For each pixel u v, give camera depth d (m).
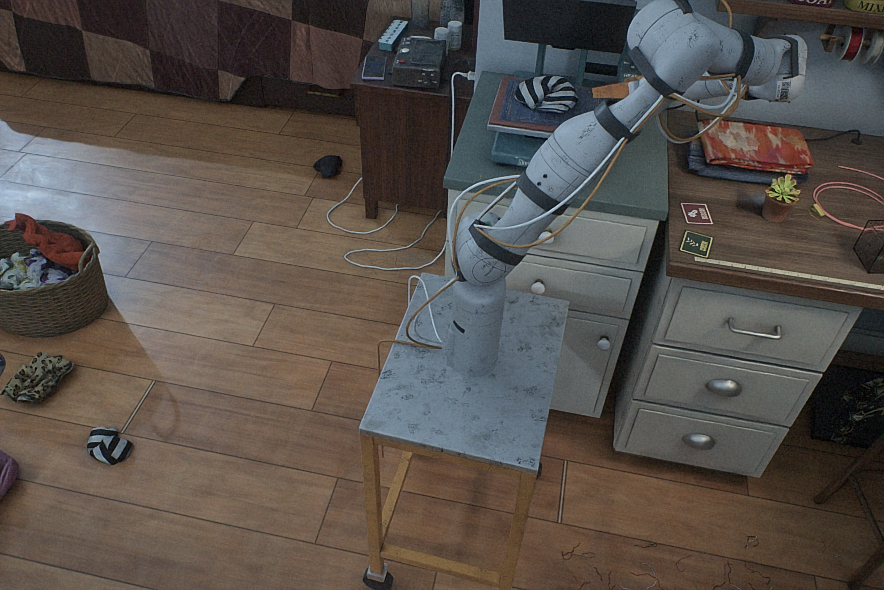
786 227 1.577
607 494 1.964
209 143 3.096
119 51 3.207
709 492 1.977
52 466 1.978
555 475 2.001
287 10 2.920
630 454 2.052
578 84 1.768
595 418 2.140
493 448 1.282
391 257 2.616
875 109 1.828
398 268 2.568
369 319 2.397
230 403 2.142
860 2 1.564
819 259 1.505
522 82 1.668
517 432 1.307
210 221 2.730
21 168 2.933
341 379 2.217
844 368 2.117
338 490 1.951
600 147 1.046
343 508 1.914
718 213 1.605
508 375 1.400
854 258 1.511
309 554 1.822
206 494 1.931
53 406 2.118
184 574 1.778
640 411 1.837
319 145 3.108
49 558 1.797
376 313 2.417
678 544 1.868
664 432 1.873
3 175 2.897
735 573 1.818
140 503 1.908
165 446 2.032
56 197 2.807
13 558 1.794
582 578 1.798
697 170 1.720
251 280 2.512
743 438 1.826
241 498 1.926
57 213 2.739
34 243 2.201
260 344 2.307
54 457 1.998
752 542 1.878
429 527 1.882
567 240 1.650
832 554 1.860
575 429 2.111
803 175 1.665
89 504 1.902
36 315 2.223
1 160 2.968
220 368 2.234
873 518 1.749
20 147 3.037
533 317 1.511
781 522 1.920
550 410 2.156
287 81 3.185
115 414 2.104
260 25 2.989
